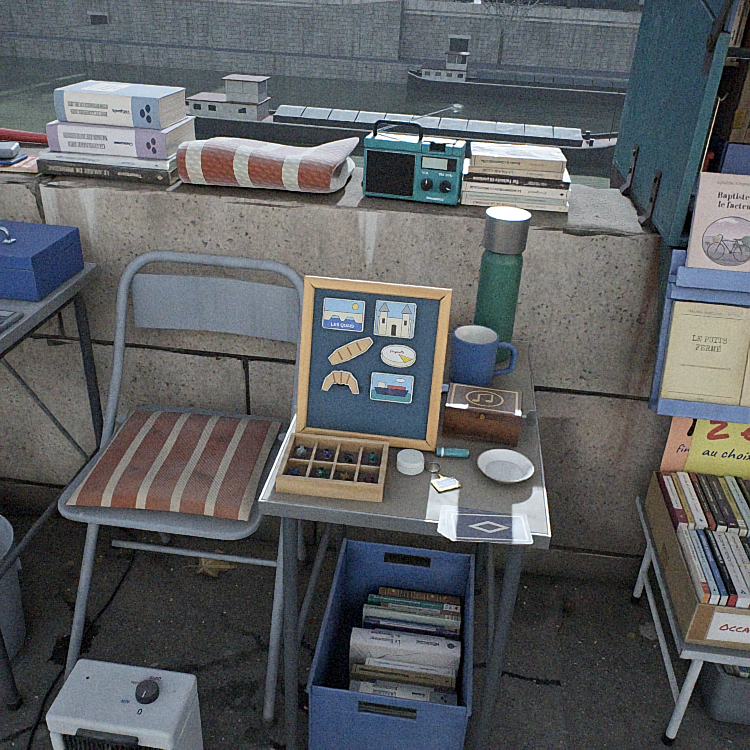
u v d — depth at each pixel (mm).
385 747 1328
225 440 1448
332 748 1349
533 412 1210
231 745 1423
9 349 1311
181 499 1298
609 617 1754
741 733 1500
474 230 1489
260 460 1421
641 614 1767
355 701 1280
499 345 1313
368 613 1574
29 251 1356
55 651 1592
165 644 1622
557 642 1681
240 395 1746
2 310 1311
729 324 1304
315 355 1142
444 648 1454
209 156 1521
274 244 1555
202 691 1524
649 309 1519
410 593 1624
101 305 1678
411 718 1331
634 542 1801
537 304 1545
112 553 1858
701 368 1320
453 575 1612
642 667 1631
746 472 1584
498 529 1000
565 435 1684
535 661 1631
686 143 1291
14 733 1422
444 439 1187
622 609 1778
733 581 1304
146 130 1562
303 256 1560
